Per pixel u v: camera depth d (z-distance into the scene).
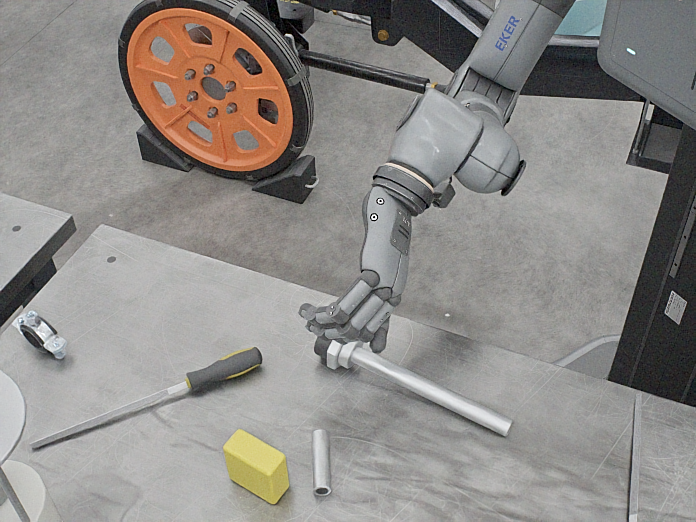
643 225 2.389
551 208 2.444
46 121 2.781
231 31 2.178
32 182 2.570
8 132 2.745
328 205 2.471
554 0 1.113
